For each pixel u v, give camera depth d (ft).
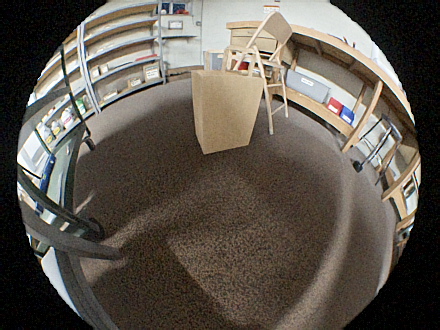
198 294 0.753
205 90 1.099
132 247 0.967
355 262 0.638
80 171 1.504
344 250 0.861
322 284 0.646
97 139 2.167
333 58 1.613
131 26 1.667
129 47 2.836
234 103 1.340
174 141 2.056
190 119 2.552
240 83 1.139
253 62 0.932
